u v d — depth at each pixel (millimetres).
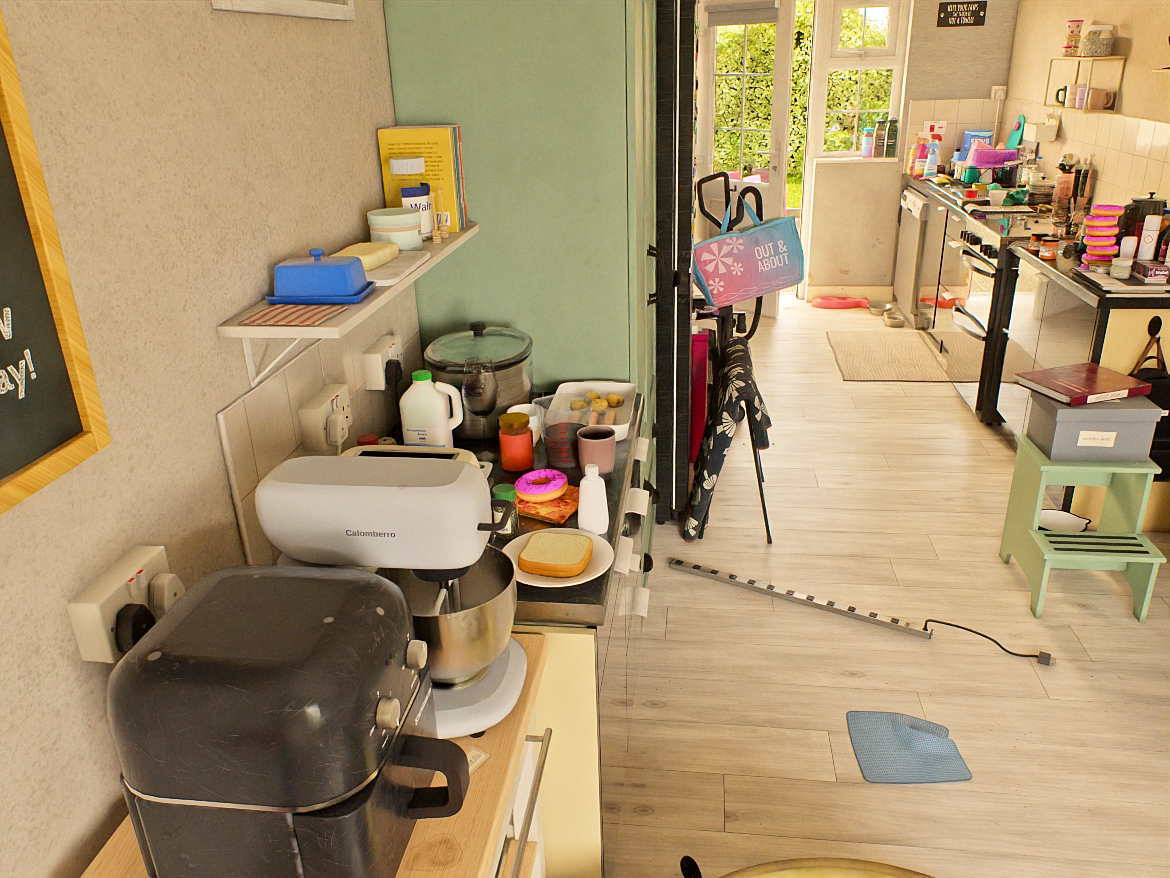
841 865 1492
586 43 2066
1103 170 4496
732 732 2499
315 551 1196
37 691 1044
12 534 1000
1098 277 3223
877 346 5654
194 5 1330
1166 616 2935
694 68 2992
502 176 2207
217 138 1400
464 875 1024
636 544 2373
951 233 5093
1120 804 2221
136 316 1210
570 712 1526
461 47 2104
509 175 2204
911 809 2227
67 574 1089
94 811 1147
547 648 1445
